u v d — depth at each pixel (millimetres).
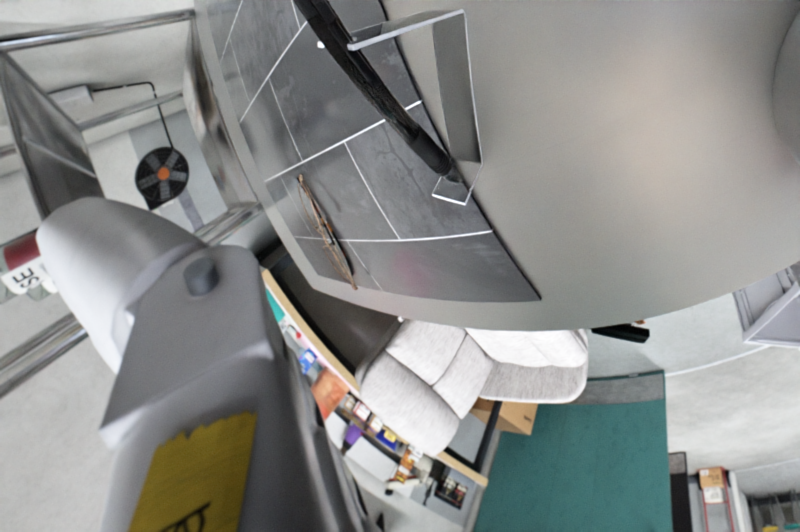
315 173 218
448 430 487
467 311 202
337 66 180
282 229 302
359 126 184
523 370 743
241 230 734
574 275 166
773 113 124
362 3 165
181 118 650
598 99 143
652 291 156
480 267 180
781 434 1246
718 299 1118
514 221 167
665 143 139
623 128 142
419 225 187
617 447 895
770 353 1109
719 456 1483
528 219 164
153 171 313
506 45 149
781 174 127
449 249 184
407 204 185
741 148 131
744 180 132
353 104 181
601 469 796
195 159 657
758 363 1141
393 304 237
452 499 504
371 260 221
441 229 181
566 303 173
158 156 337
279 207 277
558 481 780
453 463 597
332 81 184
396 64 165
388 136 177
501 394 664
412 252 197
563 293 171
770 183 129
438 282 197
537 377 705
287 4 188
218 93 297
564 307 174
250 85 236
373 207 198
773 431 1255
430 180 174
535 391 655
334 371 557
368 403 391
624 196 148
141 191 271
